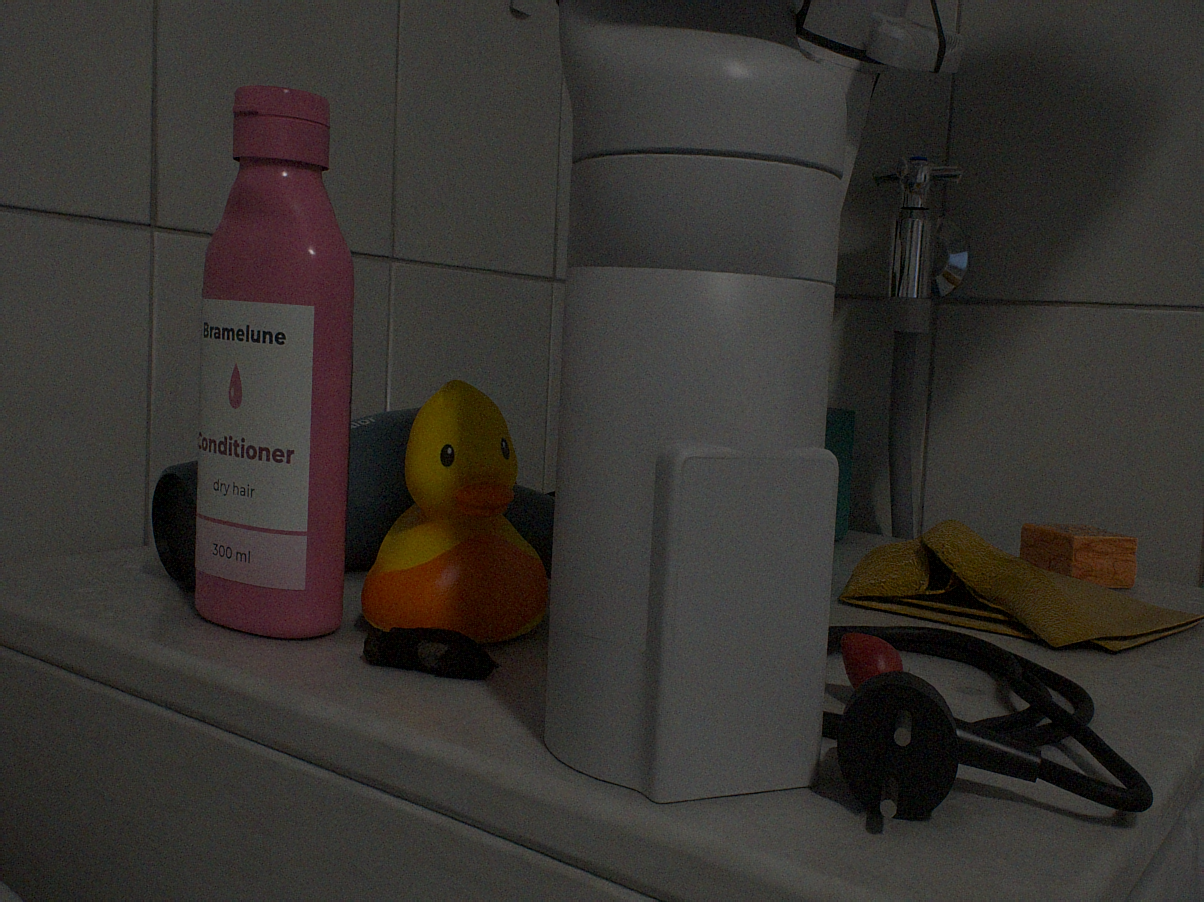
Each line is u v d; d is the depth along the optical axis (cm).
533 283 104.3
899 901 31.2
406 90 89.9
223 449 52.2
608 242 37.1
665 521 35.9
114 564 64.4
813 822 35.8
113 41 70.5
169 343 75.1
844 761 36.9
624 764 37.5
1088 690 52.8
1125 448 86.4
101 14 69.8
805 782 38.5
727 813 36.0
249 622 51.8
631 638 37.1
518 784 38.2
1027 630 62.5
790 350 36.9
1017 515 91.0
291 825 44.6
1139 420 85.9
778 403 36.8
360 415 88.8
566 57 39.8
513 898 38.3
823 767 40.6
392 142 89.1
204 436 53.2
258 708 45.5
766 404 36.6
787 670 37.9
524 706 44.8
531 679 48.3
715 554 36.3
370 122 87.2
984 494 92.4
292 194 50.9
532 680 48.2
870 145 96.9
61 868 53.7
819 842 34.4
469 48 95.1
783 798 37.5
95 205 70.4
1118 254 86.3
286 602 51.2
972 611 64.1
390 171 89.2
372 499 64.2
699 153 35.9
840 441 86.1
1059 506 89.2
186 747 48.2
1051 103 88.6
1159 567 85.4
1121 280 86.2
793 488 37.3
